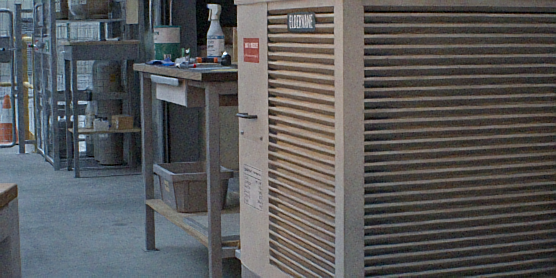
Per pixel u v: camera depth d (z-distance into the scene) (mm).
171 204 4620
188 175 4464
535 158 2247
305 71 2295
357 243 2119
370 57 2087
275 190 2487
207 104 3780
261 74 2541
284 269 2526
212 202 3810
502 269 2267
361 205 2113
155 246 5000
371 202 2146
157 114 7443
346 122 2085
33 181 7190
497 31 2189
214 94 3773
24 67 9739
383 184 2124
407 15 2105
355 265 2122
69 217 5787
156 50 4770
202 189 4517
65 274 4422
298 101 2382
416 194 2153
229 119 7702
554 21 2233
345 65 2072
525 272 2259
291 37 2338
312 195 2259
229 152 7726
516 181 2255
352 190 2103
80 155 8392
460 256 2227
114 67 7896
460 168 2179
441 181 2167
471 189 2193
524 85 2212
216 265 3839
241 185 2745
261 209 2595
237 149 7745
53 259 4715
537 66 2218
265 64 2508
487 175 2231
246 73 2658
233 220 4222
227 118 7696
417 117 2162
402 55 2137
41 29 8174
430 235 2178
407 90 2122
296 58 2326
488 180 2210
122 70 8167
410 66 2118
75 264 4614
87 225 5547
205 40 7821
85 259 4716
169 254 4820
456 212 2190
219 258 3840
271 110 2500
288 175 2467
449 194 2185
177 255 4798
